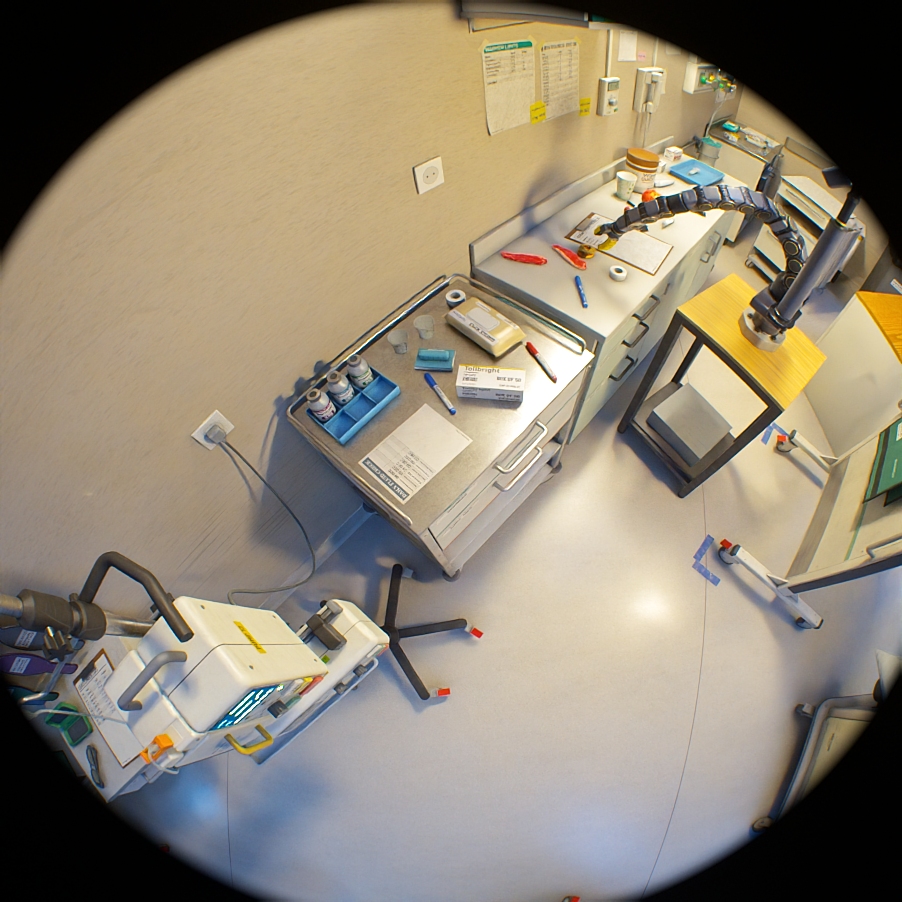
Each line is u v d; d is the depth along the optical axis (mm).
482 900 1106
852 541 1043
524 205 1196
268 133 510
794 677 1376
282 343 912
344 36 417
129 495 802
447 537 1128
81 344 516
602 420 1978
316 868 1214
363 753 1483
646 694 1479
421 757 1464
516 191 1114
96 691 800
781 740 1255
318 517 1587
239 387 896
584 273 1189
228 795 1387
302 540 1604
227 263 659
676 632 1568
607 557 1731
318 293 890
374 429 1013
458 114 741
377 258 945
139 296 559
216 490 1047
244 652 378
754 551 1652
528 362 1049
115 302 526
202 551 1148
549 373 1020
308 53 413
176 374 733
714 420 1657
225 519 1151
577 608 1662
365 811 1362
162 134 376
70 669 769
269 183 595
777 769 1189
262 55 367
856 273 2223
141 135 351
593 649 1587
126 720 313
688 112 1437
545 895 1090
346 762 1467
